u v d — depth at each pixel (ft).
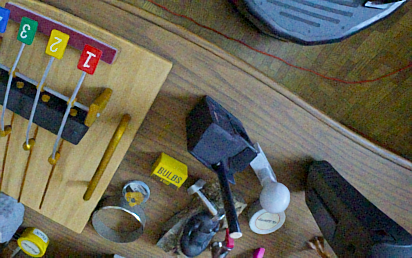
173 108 0.927
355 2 1.623
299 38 1.844
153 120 0.965
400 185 0.833
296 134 0.852
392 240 0.511
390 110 2.555
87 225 1.304
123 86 0.864
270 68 2.736
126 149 0.971
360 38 2.325
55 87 0.922
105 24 0.848
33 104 0.832
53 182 1.130
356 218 0.572
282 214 0.933
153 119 0.963
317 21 1.743
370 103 2.574
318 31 1.772
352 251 0.586
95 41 0.759
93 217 1.169
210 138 0.679
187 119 0.898
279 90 0.805
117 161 1.001
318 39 1.800
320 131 0.822
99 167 0.870
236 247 1.159
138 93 0.863
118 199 1.144
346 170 0.858
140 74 0.833
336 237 0.632
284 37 1.893
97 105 0.724
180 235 1.079
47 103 0.841
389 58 2.342
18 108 0.853
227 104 0.873
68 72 0.886
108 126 0.943
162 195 1.108
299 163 0.897
